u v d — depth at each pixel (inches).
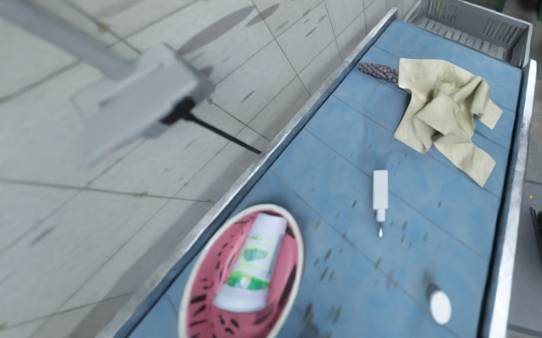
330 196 15.73
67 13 7.77
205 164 15.70
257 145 20.09
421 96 21.50
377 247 13.80
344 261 13.30
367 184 16.33
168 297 11.97
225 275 12.65
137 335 10.98
